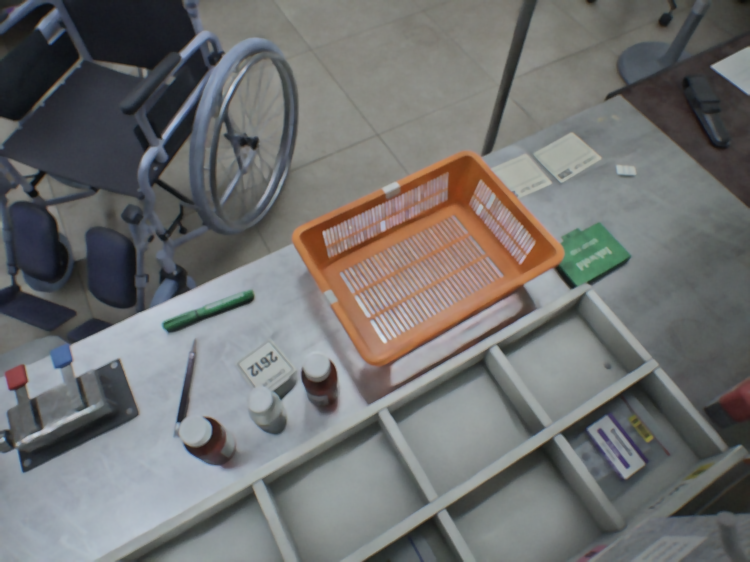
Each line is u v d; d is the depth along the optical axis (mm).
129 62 1501
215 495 562
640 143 903
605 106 948
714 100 1021
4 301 1481
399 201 834
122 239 1310
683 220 820
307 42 2296
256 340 712
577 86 2170
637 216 823
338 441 628
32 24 2351
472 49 2282
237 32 2328
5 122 2038
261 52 1414
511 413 659
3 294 1470
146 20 1343
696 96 1029
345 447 636
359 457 630
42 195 1856
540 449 637
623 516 599
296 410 664
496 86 2164
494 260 775
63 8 1366
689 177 865
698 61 1122
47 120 1376
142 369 689
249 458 634
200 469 627
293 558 533
